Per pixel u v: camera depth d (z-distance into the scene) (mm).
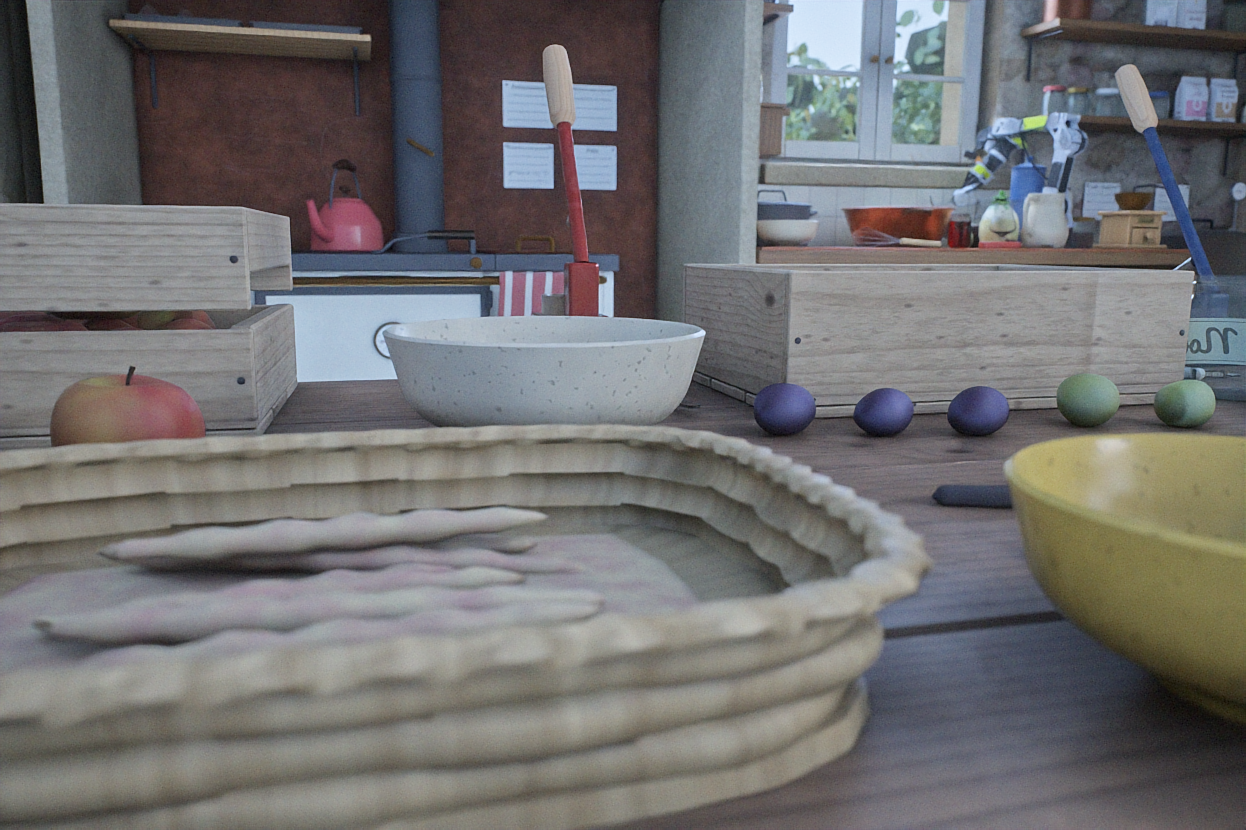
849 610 225
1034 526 281
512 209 2998
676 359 560
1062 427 709
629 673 215
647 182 3093
